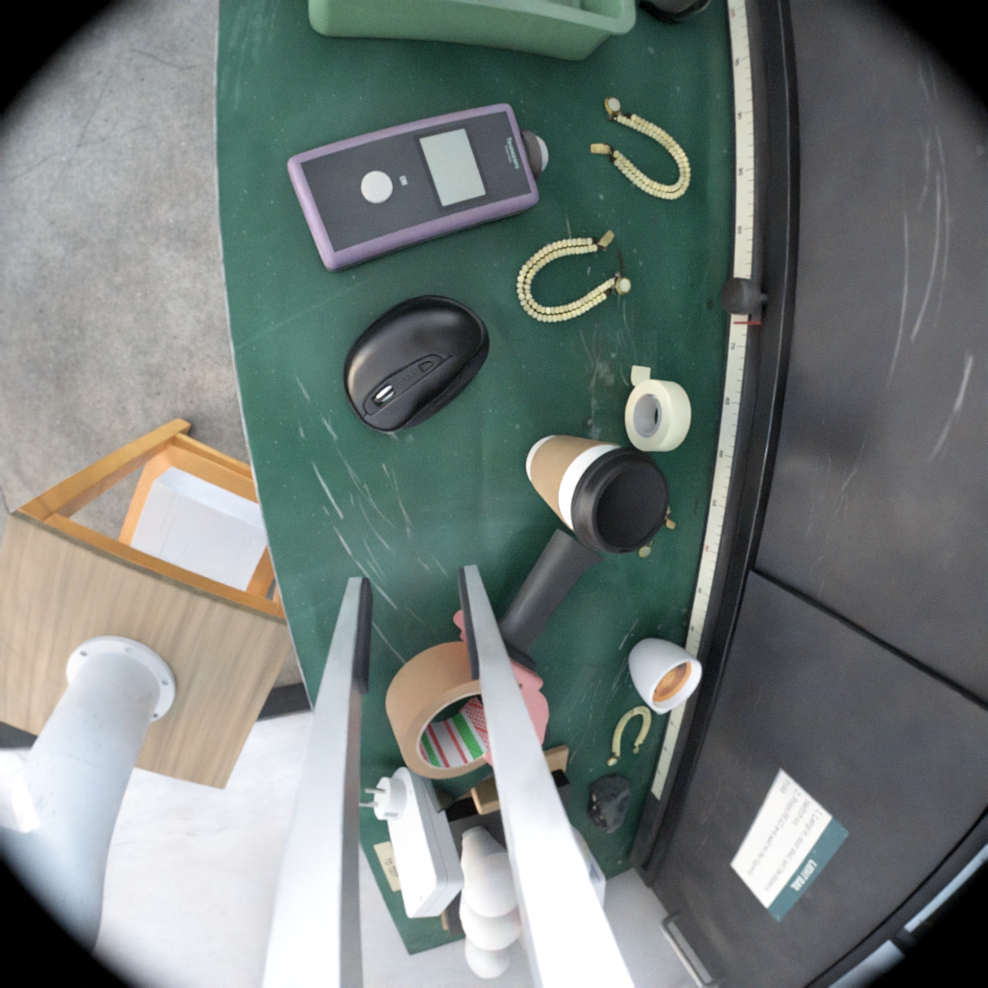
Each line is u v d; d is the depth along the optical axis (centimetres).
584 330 32.0
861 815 27.1
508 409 31.8
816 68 23.4
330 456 28.3
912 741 23.8
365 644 10.5
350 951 5.4
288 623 30.8
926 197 19.9
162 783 81.0
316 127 21.9
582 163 28.0
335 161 20.8
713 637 45.0
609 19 20.3
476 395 30.6
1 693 35.8
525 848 6.4
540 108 25.8
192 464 77.2
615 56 26.1
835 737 30.1
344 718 8.5
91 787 26.3
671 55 27.3
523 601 33.0
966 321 19.6
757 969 36.0
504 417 31.9
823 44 22.1
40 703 38.0
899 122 19.7
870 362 26.2
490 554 35.0
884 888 24.0
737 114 29.8
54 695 38.5
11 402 70.9
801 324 30.9
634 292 32.5
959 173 17.5
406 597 33.5
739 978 38.6
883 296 24.3
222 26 17.9
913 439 24.2
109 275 72.5
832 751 30.3
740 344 35.4
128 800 75.0
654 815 55.8
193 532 71.8
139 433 83.8
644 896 63.0
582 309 30.9
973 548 20.9
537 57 24.5
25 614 35.4
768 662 36.8
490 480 33.0
